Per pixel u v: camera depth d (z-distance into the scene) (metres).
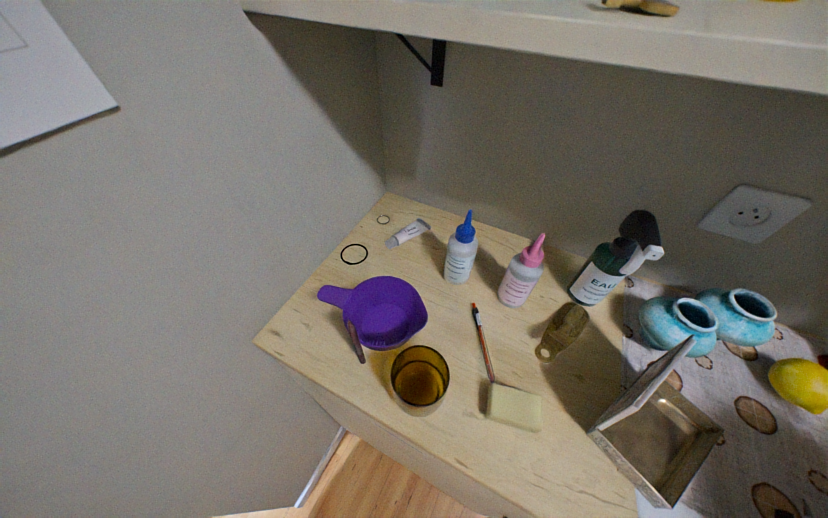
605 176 0.476
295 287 0.544
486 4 0.214
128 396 0.333
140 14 0.231
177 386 0.388
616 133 0.428
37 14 0.184
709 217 0.441
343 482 1.069
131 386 0.332
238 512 0.654
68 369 0.273
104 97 0.223
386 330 0.491
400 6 0.227
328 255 0.606
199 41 0.273
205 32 0.274
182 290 0.346
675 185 0.439
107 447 0.332
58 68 0.199
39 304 0.239
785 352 0.471
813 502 0.351
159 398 0.370
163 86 0.260
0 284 0.216
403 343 0.440
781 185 0.383
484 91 0.472
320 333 0.492
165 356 0.357
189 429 0.434
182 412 0.411
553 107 0.443
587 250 0.590
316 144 0.459
